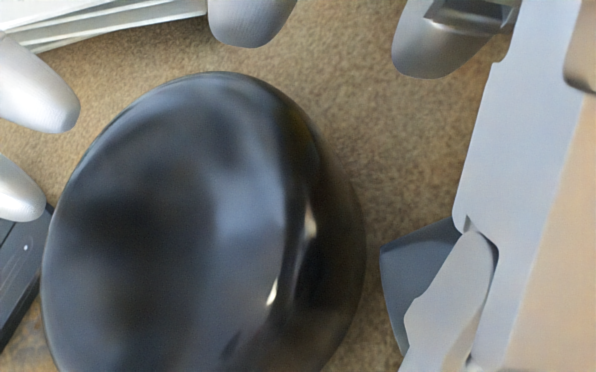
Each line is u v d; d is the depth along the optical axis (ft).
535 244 0.268
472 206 0.317
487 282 0.296
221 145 0.696
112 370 0.681
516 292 0.277
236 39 0.659
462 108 0.798
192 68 1.101
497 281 0.290
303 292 0.630
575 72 0.266
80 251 0.769
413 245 0.562
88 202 0.790
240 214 0.651
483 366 0.293
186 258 0.672
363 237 0.749
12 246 1.169
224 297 0.631
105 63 1.246
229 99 0.718
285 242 0.629
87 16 1.203
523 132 0.285
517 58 0.296
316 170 0.664
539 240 0.266
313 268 0.635
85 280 0.747
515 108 0.293
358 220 0.733
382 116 0.859
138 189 0.748
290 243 0.629
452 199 0.767
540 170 0.271
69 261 0.774
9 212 0.905
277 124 0.682
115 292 0.714
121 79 1.202
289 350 0.642
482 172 0.312
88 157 0.821
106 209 0.768
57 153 1.238
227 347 0.623
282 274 0.623
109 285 0.723
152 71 1.158
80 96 1.257
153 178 0.740
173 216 0.703
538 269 0.269
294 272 0.626
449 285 0.328
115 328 0.696
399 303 0.550
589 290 0.277
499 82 0.308
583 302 0.278
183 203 0.701
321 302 0.652
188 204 0.696
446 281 0.331
